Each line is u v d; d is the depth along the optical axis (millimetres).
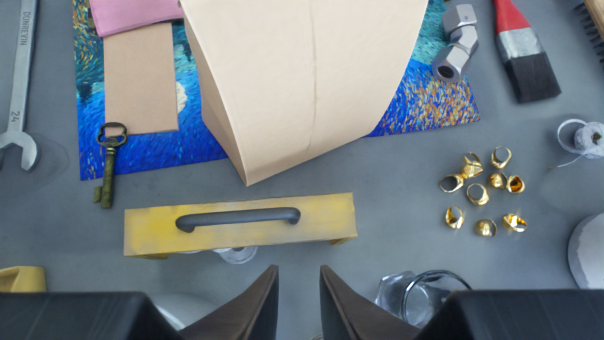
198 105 457
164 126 444
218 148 446
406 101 474
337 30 239
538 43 488
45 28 472
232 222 296
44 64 461
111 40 467
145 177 434
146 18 469
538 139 473
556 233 445
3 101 447
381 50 275
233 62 221
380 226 436
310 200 345
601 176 465
